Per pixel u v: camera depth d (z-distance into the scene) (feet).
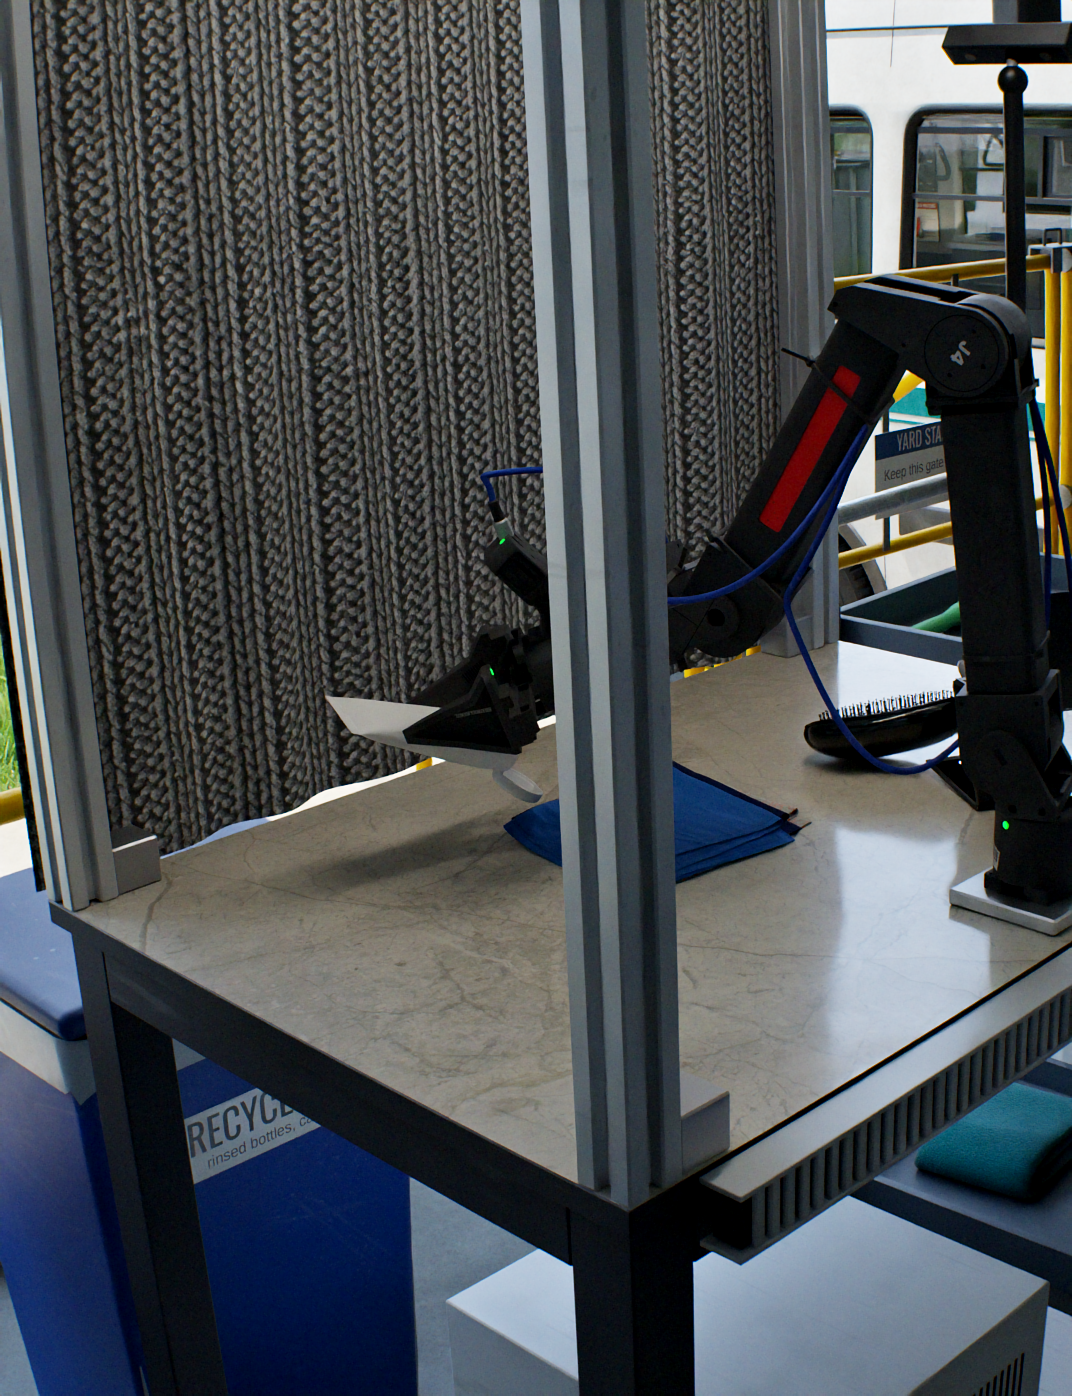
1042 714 3.979
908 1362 4.610
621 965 2.986
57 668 4.261
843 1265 5.049
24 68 3.896
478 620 5.357
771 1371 4.619
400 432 5.054
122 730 4.585
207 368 4.587
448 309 5.062
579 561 2.865
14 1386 7.191
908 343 3.836
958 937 4.062
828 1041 3.650
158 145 4.372
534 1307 4.945
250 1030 3.909
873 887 4.345
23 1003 5.549
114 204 4.291
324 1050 3.715
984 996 3.788
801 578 4.312
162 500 4.556
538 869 4.550
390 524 5.075
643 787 2.968
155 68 4.320
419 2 4.787
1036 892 4.103
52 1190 5.946
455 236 5.034
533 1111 3.454
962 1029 3.680
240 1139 5.991
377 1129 3.701
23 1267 6.407
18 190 3.977
